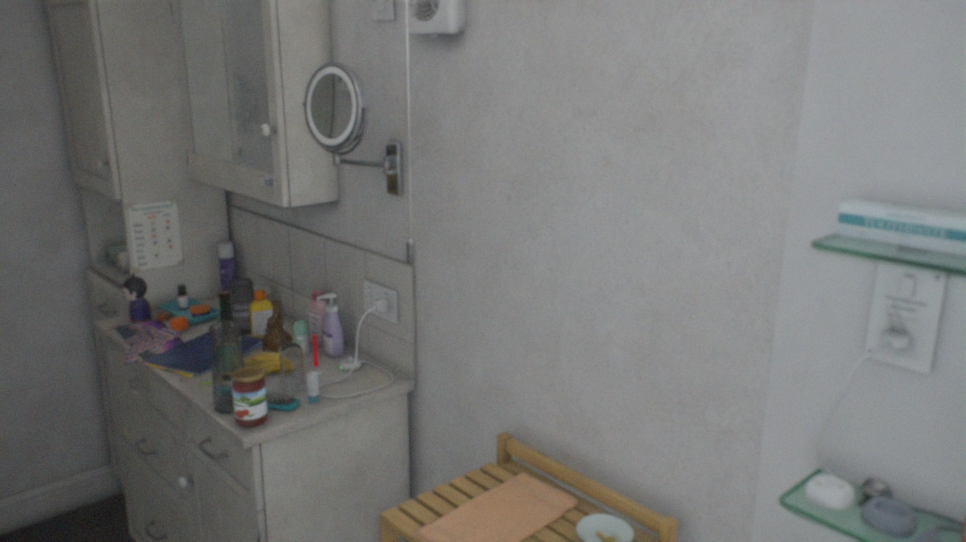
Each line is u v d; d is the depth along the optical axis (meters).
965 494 1.069
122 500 3.005
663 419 1.428
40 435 2.827
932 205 1.033
